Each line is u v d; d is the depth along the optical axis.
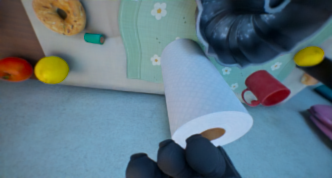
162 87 0.427
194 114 0.155
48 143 0.269
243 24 0.301
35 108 0.316
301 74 0.460
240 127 0.183
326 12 0.220
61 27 0.246
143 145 0.316
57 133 0.287
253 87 0.408
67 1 0.219
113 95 0.411
